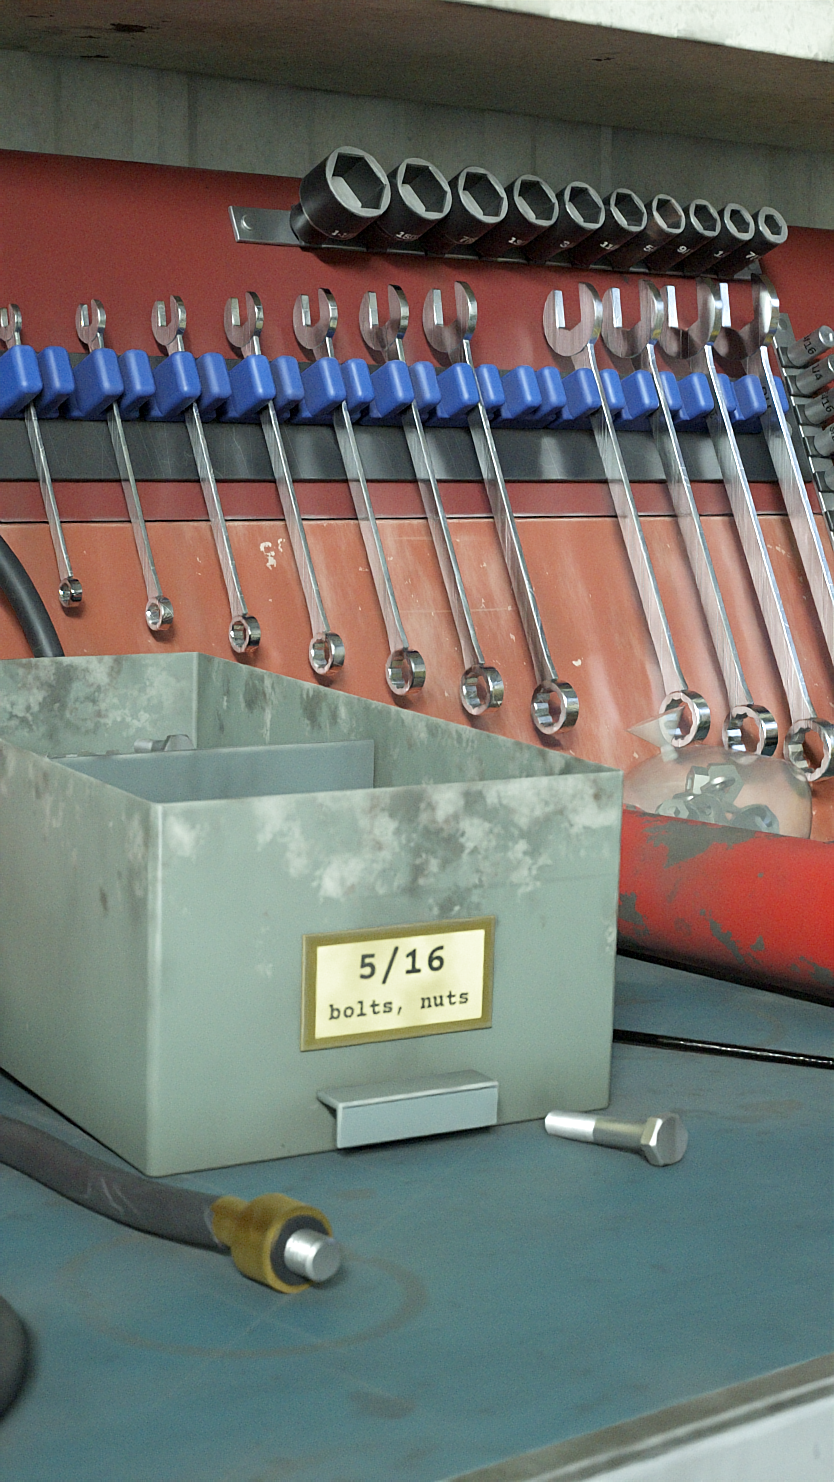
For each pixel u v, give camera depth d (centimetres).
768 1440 48.0
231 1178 63.9
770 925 84.4
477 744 76.3
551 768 72.7
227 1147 64.7
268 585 109.6
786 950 84.0
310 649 108.3
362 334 117.0
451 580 113.1
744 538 125.6
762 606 125.0
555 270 127.5
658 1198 62.0
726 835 88.8
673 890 88.8
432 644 114.3
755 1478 47.8
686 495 123.1
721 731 123.9
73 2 103.6
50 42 112.7
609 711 119.7
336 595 111.8
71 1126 69.3
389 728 81.2
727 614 126.9
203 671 93.7
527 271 126.2
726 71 121.0
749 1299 54.2
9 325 103.8
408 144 131.1
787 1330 52.2
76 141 118.7
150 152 120.8
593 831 69.1
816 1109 70.9
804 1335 51.9
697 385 126.1
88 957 66.6
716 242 130.4
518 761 74.3
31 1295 54.6
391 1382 49.2
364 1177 64.0
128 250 111.0
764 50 115.8
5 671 90.3
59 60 117.7
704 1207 61.2
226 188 115.7
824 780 127.3
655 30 111.2
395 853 66.0
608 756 118.7
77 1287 55.2
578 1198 62.0
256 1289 55.0
